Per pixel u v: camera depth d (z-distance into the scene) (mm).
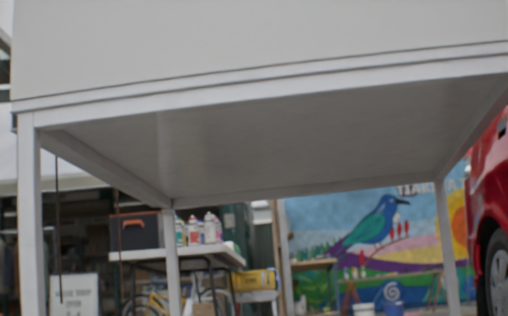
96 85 1294
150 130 1545
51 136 1399
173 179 2122
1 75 6808
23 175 1289
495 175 2413
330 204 11728
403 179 2387
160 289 10212
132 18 1315
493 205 2466
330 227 11641
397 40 1243
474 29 1231
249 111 1468
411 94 1443
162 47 1294
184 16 1303
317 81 1260
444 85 1397
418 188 11702
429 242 11487
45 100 1307
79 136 1537
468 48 1230
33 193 1279
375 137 1805
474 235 2808
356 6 1267
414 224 11570
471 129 1687
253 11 1288
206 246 3806
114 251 3847
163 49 1293
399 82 1242
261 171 2119
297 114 1524
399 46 1240
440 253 11434
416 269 11399
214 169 2028
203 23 1295
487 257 2706
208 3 1303
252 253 10926
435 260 11413
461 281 11307
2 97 6898
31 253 1254
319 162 2062
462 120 1703
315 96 1283
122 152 1723
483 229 2745
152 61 1290
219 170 2048
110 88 1295
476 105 1572
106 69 1298
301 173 2208
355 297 11356
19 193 1282
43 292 1264
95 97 1295
